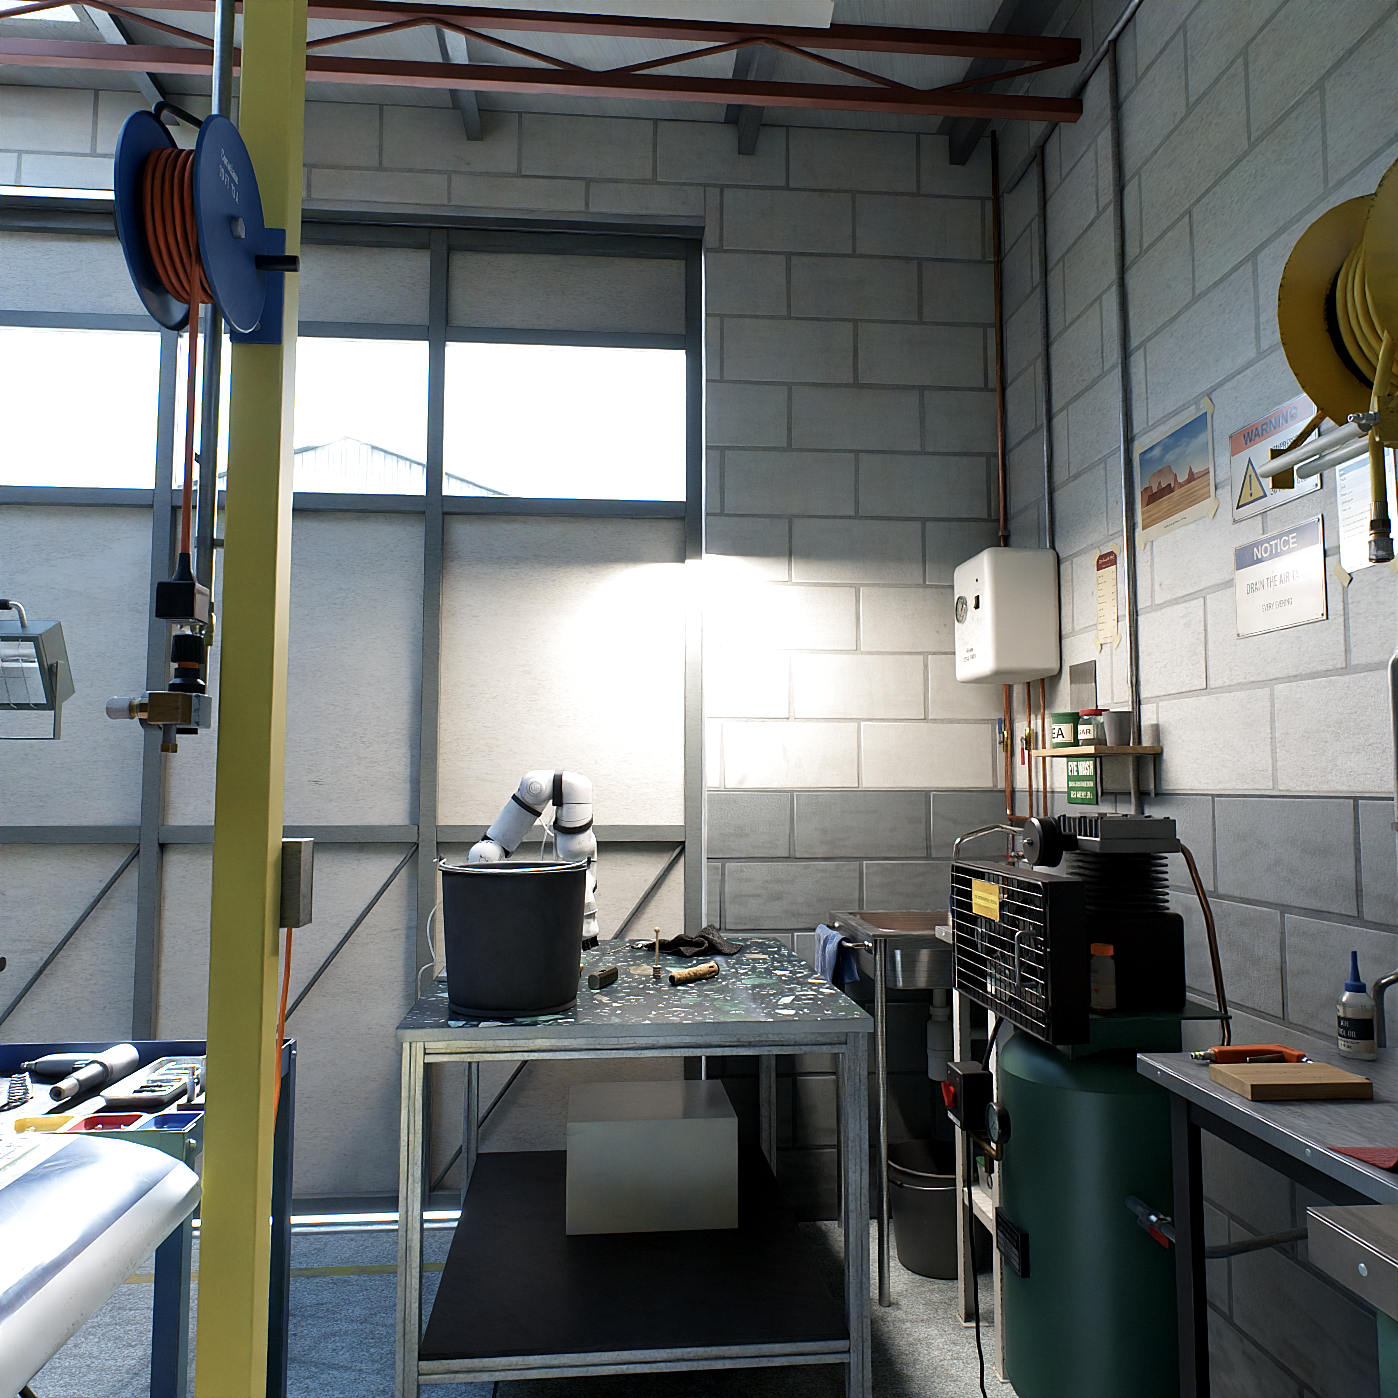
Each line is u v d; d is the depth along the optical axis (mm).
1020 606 2786
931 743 3117
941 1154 2876
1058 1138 1738
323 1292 2567
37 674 1916
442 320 3166
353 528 3136
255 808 1208
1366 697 1680
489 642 3144
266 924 1205
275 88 1274
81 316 3079
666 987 2263
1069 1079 1736
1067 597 2765
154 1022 2969
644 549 3205
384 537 3142
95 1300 920
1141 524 2382
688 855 3105
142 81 2875
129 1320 2433
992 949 1985
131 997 2984
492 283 3228
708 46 2884
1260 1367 1936
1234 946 2025
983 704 3139
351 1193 2977
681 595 3204
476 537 3165
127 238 1037
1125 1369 1673
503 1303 2037
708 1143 2389
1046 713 2892
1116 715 2310
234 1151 1178
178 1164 1158
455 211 3122
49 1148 1116
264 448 1240
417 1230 1870
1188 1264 1391
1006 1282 1844
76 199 3039
